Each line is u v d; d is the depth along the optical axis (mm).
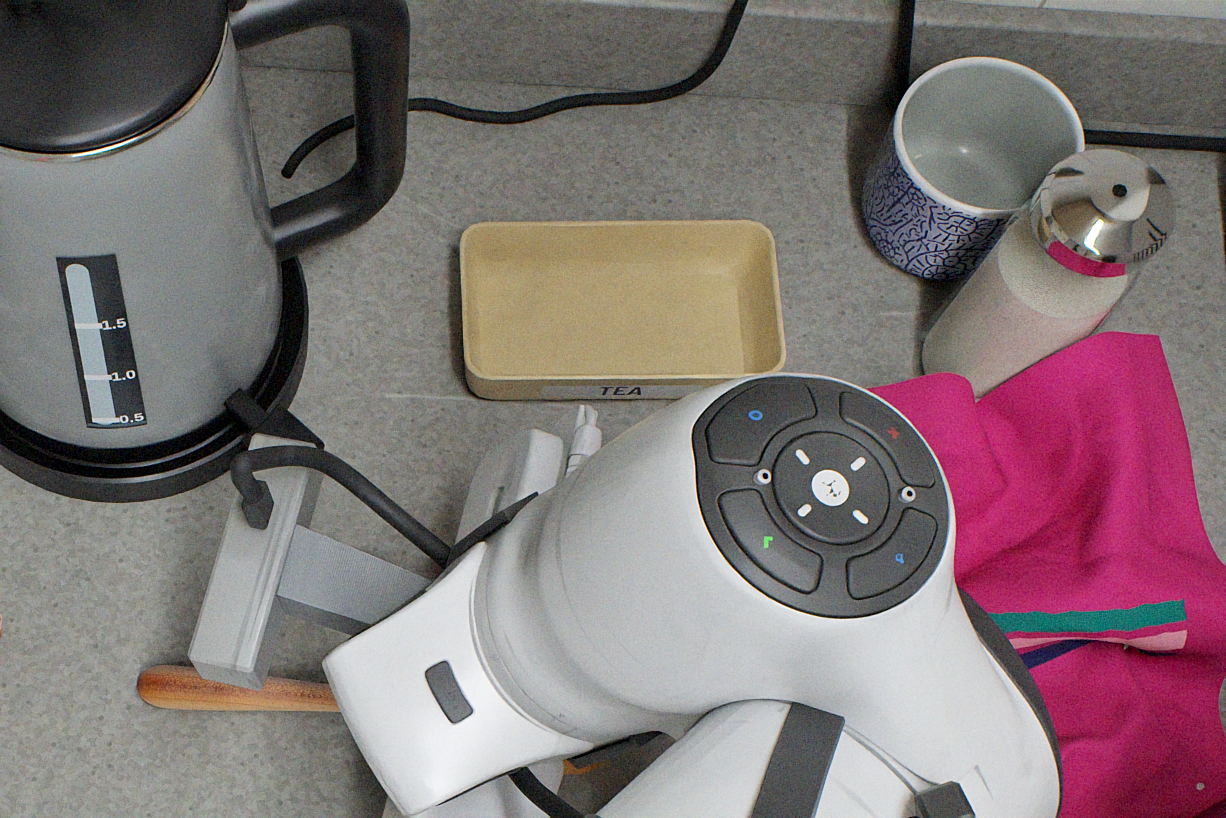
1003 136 773
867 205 772
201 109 576
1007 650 466
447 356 775
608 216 796
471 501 671
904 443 415
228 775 717
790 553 401
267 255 692
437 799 535
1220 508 748
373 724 535
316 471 589
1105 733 683
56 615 740
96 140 556
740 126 810
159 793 715
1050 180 651
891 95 803
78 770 718
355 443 763
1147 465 688
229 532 577
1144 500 688
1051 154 751
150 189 586
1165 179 799
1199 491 750
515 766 536
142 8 564
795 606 402
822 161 804
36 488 758
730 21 754
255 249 672
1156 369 707
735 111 813
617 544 435
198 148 587
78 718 725
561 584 467
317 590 576
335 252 793
